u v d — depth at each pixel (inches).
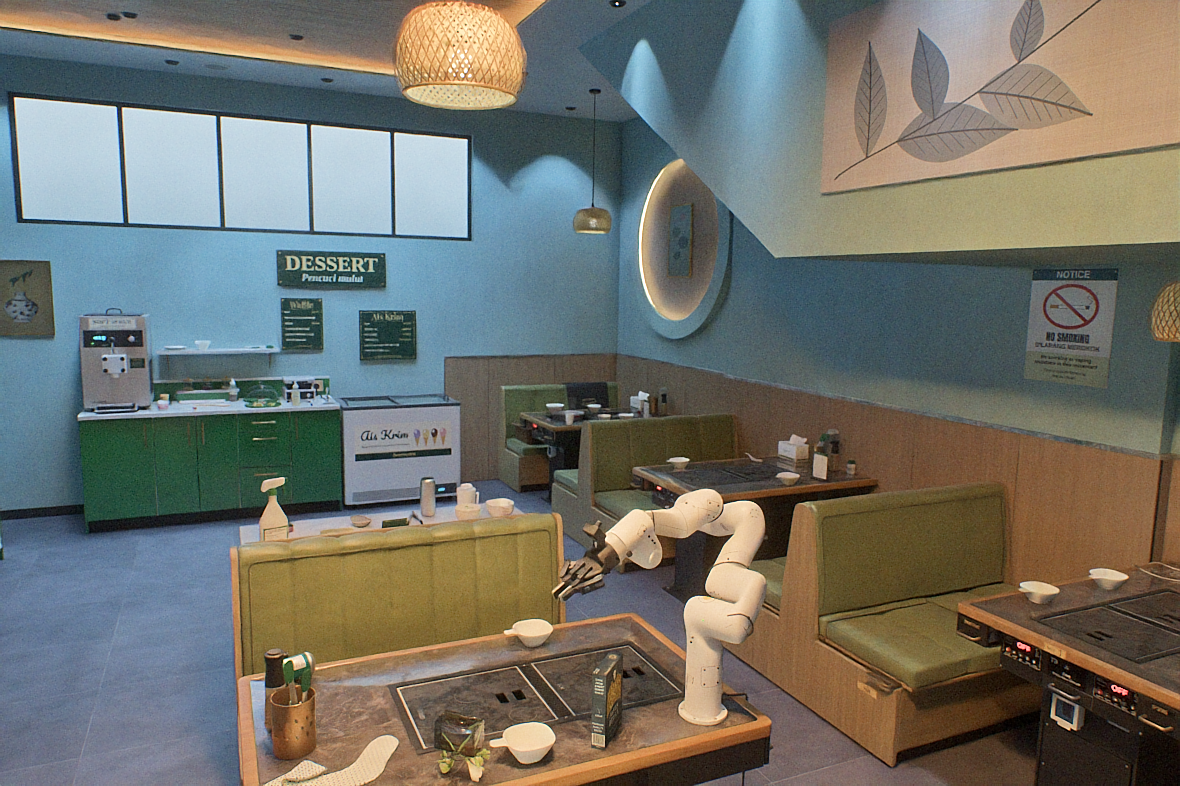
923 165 112.69
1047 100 95.73
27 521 248.46
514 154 300.27
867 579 147.47
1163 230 85.79
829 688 139.74
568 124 307.39
